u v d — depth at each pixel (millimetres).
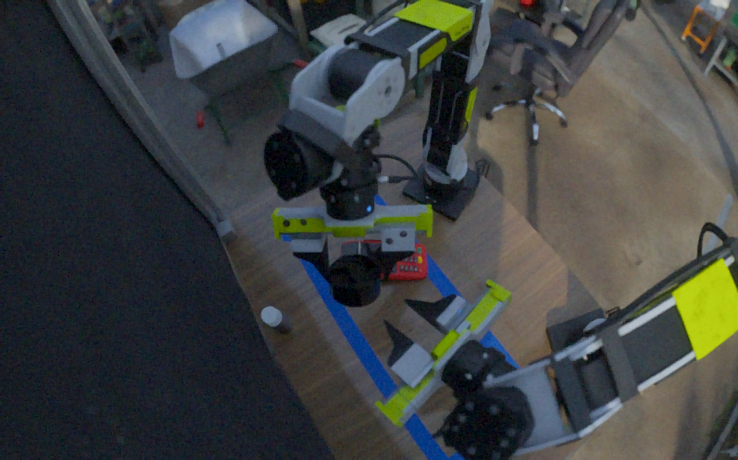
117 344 196
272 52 2562
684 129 1943
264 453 304
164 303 321
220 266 631
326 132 272
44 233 164
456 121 550
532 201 1696
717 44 2867
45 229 167
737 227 1485
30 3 179
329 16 2242
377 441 531
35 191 166
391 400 314
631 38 2620
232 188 1866
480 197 770
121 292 244
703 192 1647
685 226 1540
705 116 2030
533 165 1813
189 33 1862
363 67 279
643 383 202
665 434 1007
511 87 1991
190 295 405
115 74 365
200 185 630
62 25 256
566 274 661
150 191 441
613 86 2180
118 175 344
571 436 192
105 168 310
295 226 389
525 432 199
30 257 139
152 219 395
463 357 302
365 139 322
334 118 286
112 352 184
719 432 905
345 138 283
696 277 211
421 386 314
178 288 378
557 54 1341
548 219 1637
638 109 2047
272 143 286
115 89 387
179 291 377
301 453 398
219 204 735
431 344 616
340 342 629
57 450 84
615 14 1008
